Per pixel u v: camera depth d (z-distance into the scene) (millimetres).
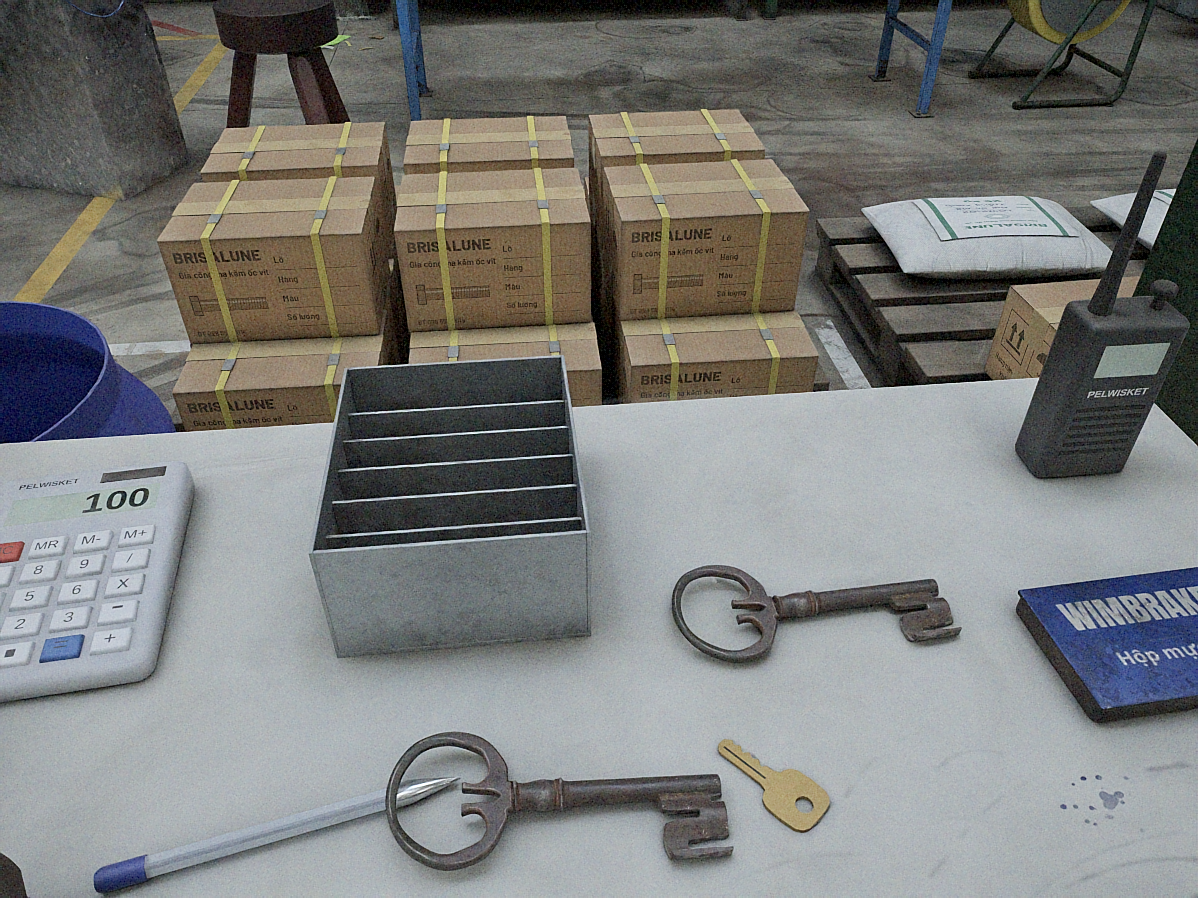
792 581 473
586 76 3649
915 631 442
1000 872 353
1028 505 519
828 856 358
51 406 1087
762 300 1521
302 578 474
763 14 4439
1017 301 1593
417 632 429
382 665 430
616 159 1619
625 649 438
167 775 385
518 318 1490
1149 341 479
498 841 362
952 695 417
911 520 509
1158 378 495
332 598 408
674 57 3861
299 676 425
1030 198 2105
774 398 602
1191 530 503
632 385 1436
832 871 353
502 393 523
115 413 874
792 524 507
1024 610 447
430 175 1540
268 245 1366
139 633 429
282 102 3399
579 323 1509
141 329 2118
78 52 2445
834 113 3302
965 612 456
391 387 513
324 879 350
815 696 417
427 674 426
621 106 3363
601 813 372
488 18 4378
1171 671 410
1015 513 514
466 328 1492
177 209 1429
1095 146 3042
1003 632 446
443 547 396
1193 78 3631
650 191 1485
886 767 388
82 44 2452
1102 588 449
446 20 4348
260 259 1378
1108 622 432
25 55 2487
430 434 506
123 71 2601
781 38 4097
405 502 441
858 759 391
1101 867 354
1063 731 402
